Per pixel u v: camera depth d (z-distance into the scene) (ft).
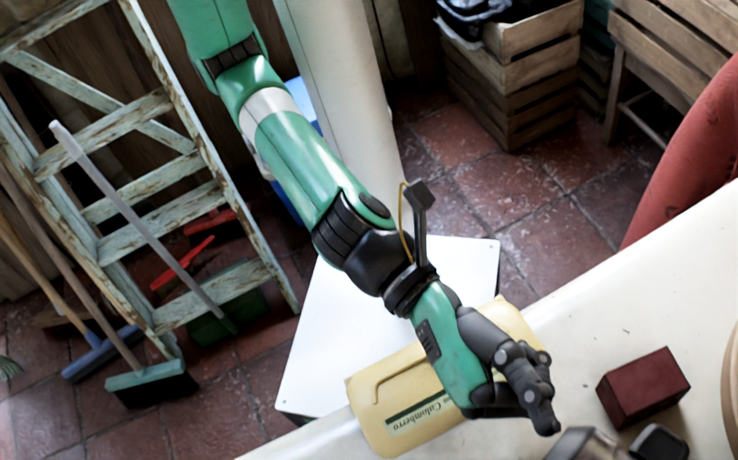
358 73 2.625
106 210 4.736
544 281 5.293
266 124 2.183
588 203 5.686
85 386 5.604
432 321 1.682
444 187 6.171
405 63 7.122
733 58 2.651
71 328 6.053
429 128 6.721
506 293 5.304
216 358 5.512
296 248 6.099
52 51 4.884
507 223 5.747
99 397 5.495
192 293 5.294
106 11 4.572
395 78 7.081
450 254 4.521
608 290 2.004
